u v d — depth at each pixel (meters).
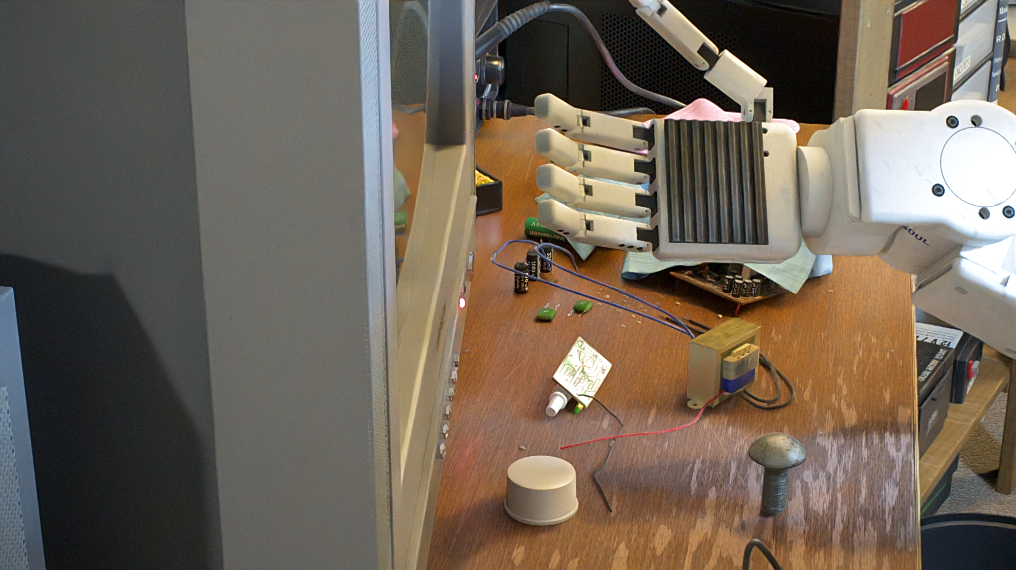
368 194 0.699
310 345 0.709
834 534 1.028
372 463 0.729
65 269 0.711
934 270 1.093
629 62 1.889
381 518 0.766
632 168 1.065
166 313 0.712
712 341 1.157
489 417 1.151
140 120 0.681
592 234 1.038
